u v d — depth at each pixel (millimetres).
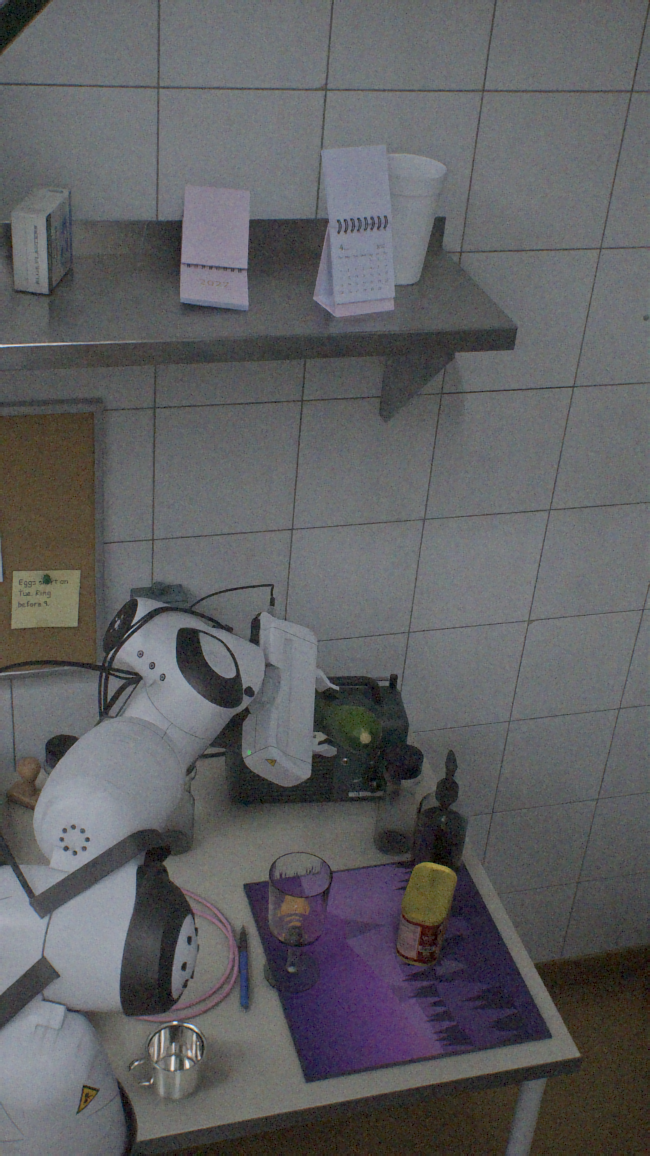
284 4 1635
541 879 2597
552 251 1900
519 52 1741
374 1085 1662
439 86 1736
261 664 1629
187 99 1662
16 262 1587
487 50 1728
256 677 1620
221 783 2079
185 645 1518
